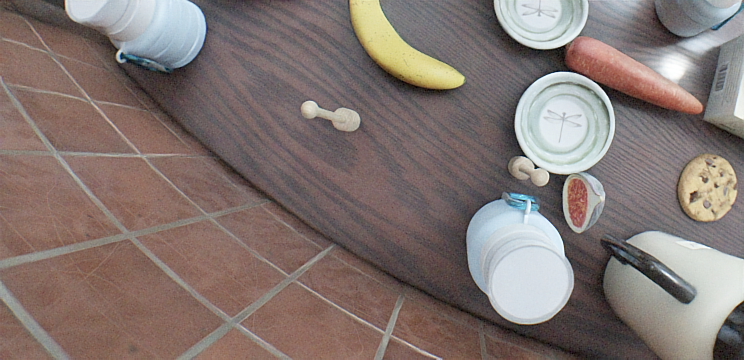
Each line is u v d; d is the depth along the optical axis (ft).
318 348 0.471
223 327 0.384
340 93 1.101
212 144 0.955
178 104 0.970
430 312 0.831
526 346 0.862
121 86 0.855
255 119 1.016
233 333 0.386
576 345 0.928
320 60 1.125
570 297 0.987
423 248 0.979
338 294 0.684
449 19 1.252
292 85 1.079
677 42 1.366
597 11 1.355
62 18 0.872
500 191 1.081
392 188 1.029
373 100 1.114
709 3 1.152
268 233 0.755
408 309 0.789
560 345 0.924
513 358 0.762
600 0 1.373
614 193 1.132
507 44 1.255
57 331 0.199
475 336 0.805
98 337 0.230
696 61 1.352
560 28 1.272
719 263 0.704
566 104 1.188
